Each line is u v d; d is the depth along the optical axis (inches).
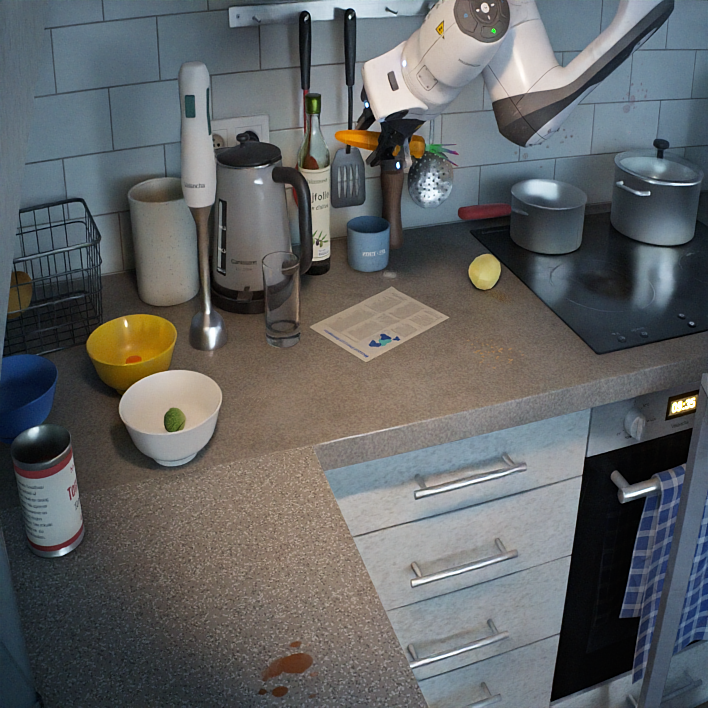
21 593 36.47
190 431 42.49
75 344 54.90
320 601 36.64
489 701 59.63
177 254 58.51
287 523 40.88
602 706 67.75
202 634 34.94
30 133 58.41
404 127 44.30
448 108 68.94
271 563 38.58
